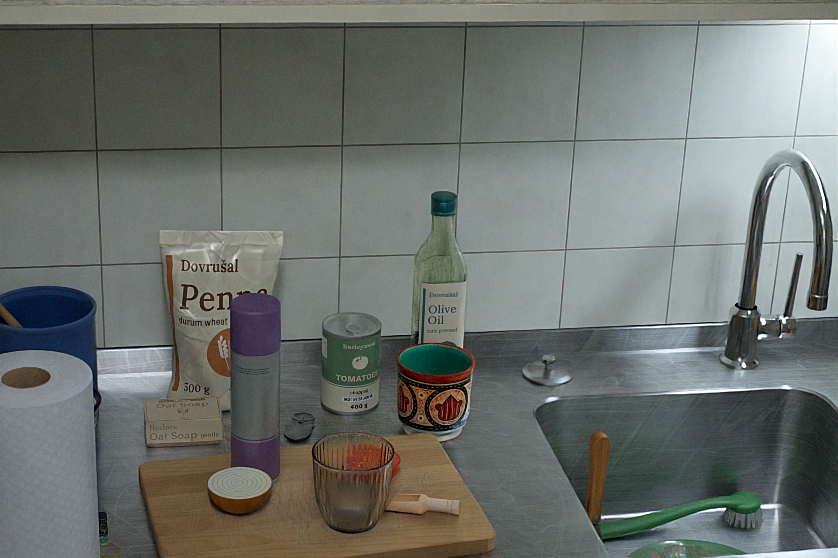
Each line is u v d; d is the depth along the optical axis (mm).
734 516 2106
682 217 2127
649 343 2187
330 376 1970
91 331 1877
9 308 1917
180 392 1969
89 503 1564
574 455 2082
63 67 1899
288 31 1932
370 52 1961
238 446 1759
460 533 1701
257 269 1918
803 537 2088
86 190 1963
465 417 1928
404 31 1959
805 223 2165
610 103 2045
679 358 2172
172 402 1923
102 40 1895
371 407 1991
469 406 1932
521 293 2127
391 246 2066
